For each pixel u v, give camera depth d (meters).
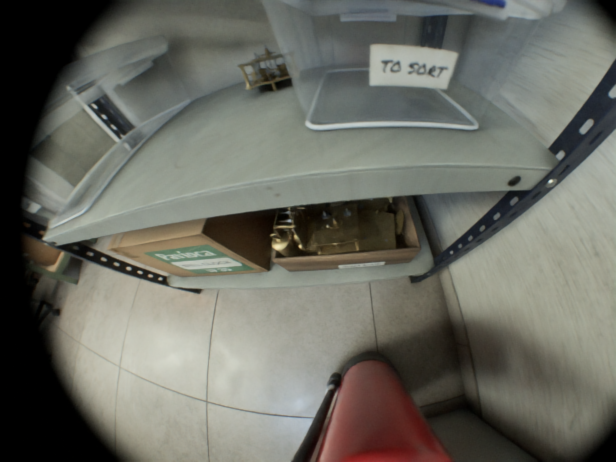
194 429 0.267
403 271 0.415
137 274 0.313
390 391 0.191
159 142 0.160
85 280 0.498
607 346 0.078
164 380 0.335
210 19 0.164
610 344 0.075
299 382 0.385
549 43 0.100
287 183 0.100
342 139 0.112
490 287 0.305
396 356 0.419
